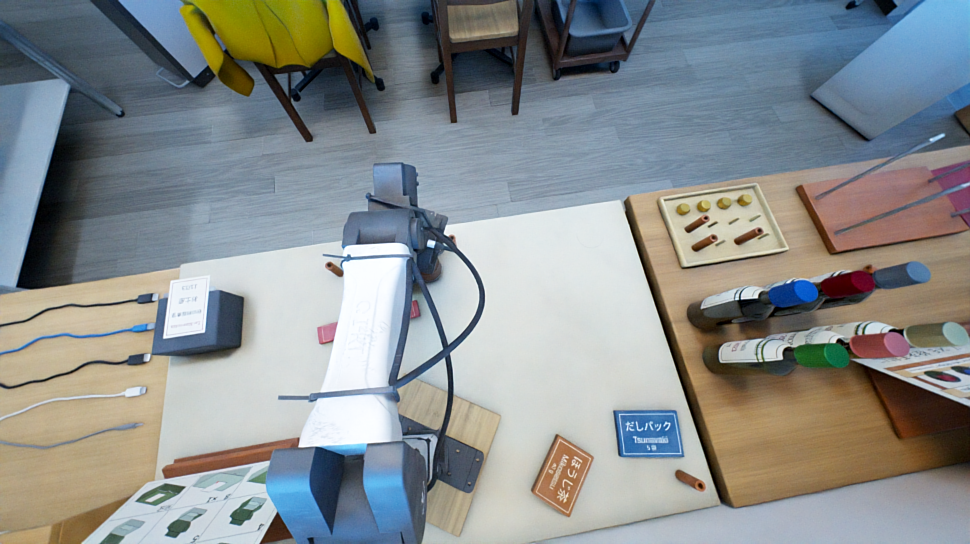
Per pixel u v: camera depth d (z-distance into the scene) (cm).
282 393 67.6
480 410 65.2
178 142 178.8
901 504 54.0
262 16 116.3
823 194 75.6
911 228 75.1
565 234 78.5
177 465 60.9
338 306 73.1
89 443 66.5
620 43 184.7
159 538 48.8
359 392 24.9
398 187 41.1
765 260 74.5
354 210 166.5
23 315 74.4
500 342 70.8
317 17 116.4
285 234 162.4
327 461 24.6
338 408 24.6
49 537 50.2
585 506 61.7
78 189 169.8
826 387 66.3
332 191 169.8
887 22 207.4
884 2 208.5
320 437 23.5
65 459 65.6
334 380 26.0
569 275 75.4
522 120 183.8
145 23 154.8
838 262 74.4
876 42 154.8
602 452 64.4
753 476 61.5
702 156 176.7
